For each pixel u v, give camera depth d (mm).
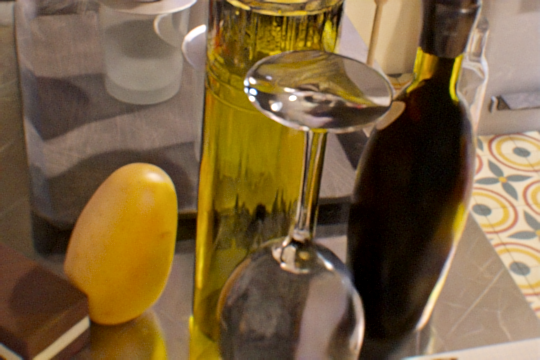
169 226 591
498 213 2231
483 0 2288
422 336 643
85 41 922
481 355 631
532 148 2476
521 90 2446
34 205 683
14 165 754
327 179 776
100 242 578
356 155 797
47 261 666
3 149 770
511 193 2302
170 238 595
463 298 678
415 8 2635
